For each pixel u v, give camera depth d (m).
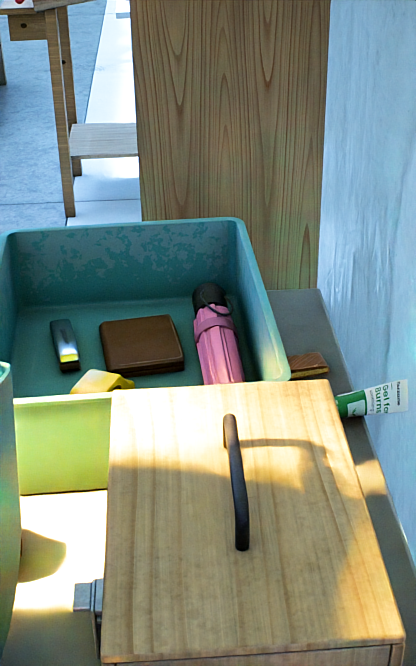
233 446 0.649
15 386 1.042
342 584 0.582
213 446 0.707
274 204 1.483
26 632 0.742
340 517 0.636
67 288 1.185
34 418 0.838
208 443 0.710
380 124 1.589
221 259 1.187
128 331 1.110
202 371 1.018
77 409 0.838
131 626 0.555
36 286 1.179
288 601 0.571
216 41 1.339
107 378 0.946
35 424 0.842
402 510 1.569
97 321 1.166
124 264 1.176
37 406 0.832
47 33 2.802
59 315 1.181
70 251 1.158
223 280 1.203
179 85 1.370
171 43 1.336
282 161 1.445
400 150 1.525
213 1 1.308
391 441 1.660
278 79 1.375
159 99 1.379
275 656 0.547
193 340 1.123
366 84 1.691
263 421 0.734
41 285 1.179
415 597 0.769
